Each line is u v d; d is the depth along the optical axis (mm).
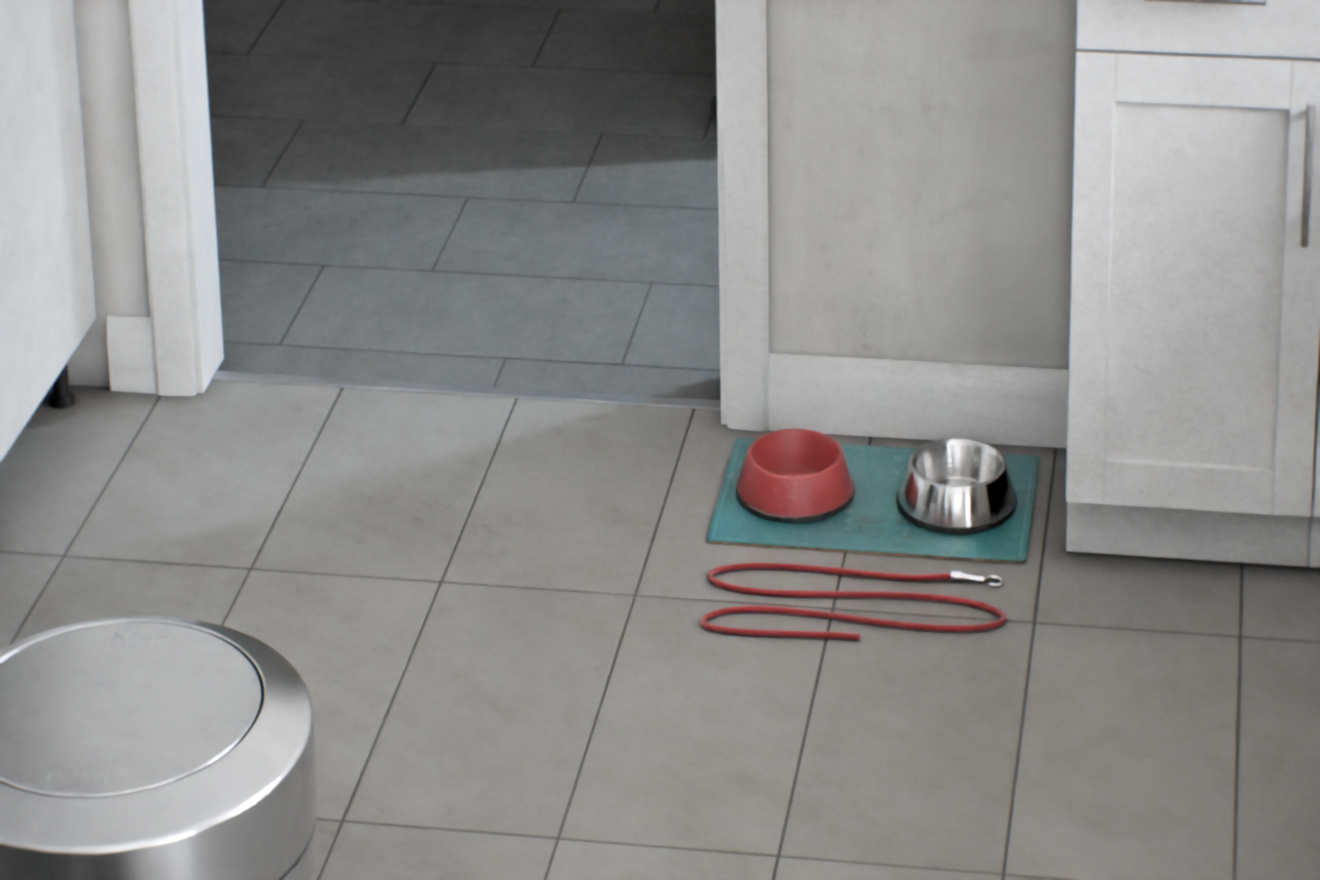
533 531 5418
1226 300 5068
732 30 5473
